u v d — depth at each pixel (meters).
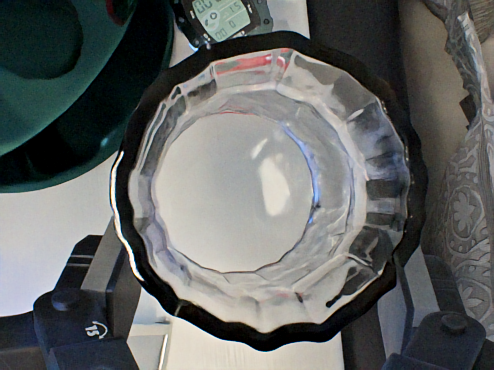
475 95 0.611
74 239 0.483
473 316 0.548
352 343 0.518
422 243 0.712
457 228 0.573
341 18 0.541
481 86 0.501
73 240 0.483
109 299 0.171
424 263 0.187
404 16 0.949
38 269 0.482
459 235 0.571
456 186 0.565
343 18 0.541
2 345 0.158
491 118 0.514
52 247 0.483
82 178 0.487
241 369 0.469
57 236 0.484
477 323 0.164
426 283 0.179
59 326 0.156
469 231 0.558
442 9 0.826
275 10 0.492
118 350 0.141
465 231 0.565
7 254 0.484
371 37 0.541
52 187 0.487
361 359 0.517
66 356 0.139
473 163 0.549
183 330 0.474
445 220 0.595
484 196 0.543
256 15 0.414
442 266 0.194
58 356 0.139
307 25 0.494
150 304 0.476
